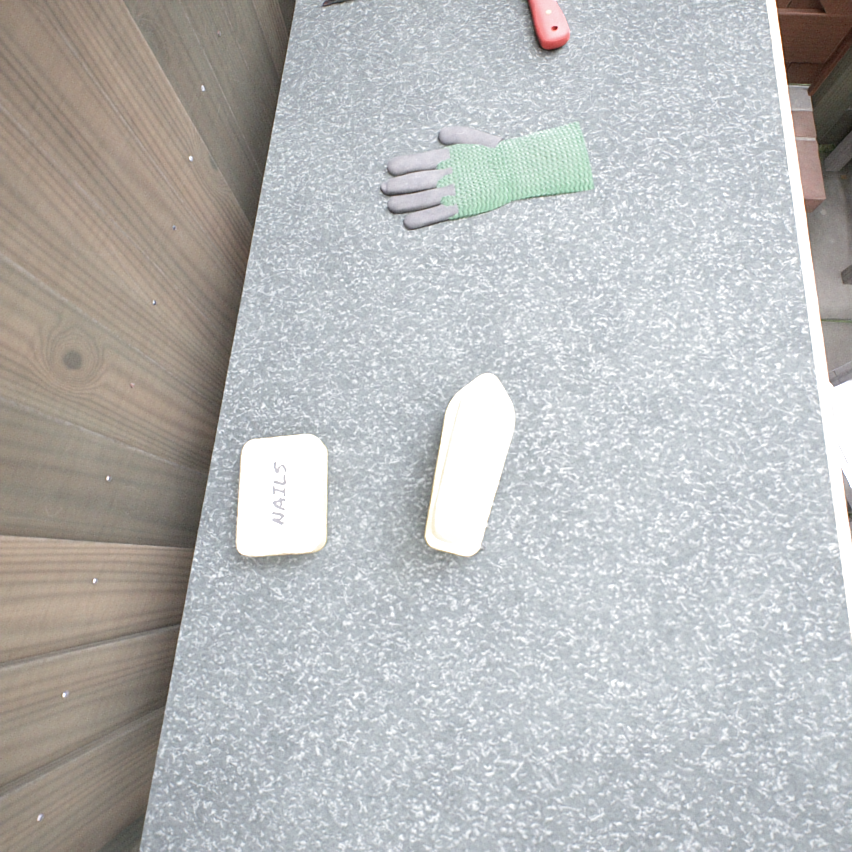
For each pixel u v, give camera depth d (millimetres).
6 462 389
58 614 454
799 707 392
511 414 453
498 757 415
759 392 459
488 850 399
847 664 395
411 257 554
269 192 610
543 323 510
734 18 572
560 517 457
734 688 402
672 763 395
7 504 397
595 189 541
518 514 464
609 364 488
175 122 578
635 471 458
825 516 425
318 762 435
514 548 457
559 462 471
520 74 598
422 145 593
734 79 551
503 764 413
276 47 865
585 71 584
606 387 483
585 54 591
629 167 542
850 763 378
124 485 530
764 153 522
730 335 477
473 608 448
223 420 537
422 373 516
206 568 497
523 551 455
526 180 551
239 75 729
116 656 528
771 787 382
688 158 534
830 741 384
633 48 583
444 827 408
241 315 569
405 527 477
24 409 395
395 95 619
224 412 539
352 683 447
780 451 443
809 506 428
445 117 598
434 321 529
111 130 475
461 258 544
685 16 583
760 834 375
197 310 645
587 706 415
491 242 544
